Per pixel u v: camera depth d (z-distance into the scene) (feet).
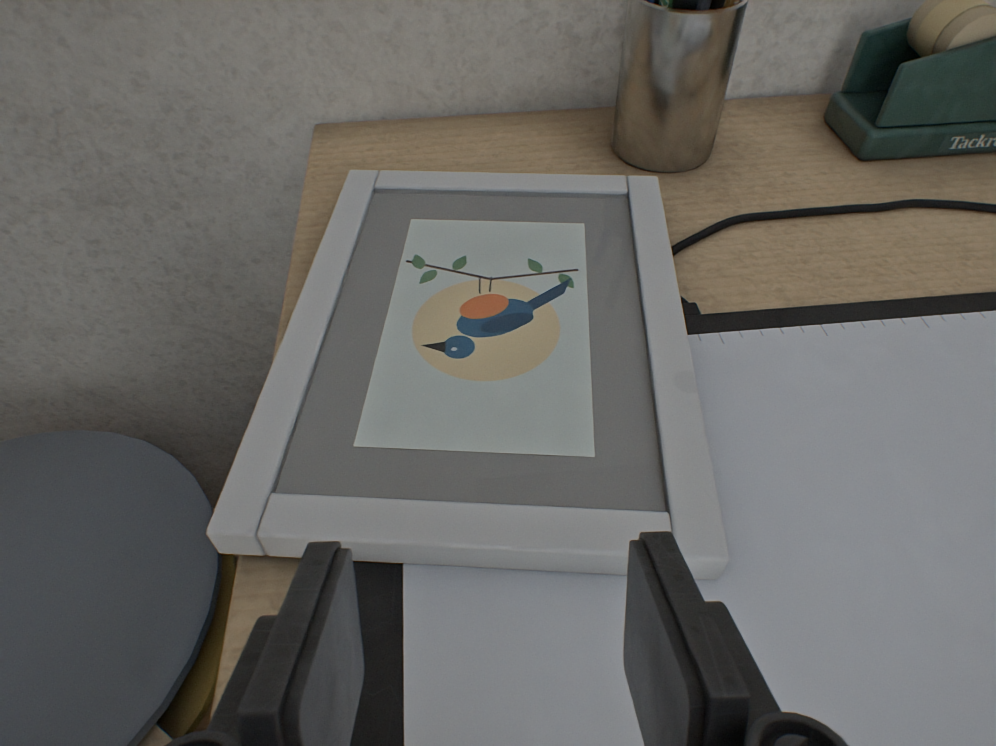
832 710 0.676
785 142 1.479
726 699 0.274
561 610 0.749
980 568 0.776
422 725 0.672
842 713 0.674
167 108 1.529
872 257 1.201
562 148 1.475
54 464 1.858
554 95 1.595
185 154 1.613
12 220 1.696
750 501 0.841
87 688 1.454
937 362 0.997
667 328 0.981
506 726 0.670
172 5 1.377
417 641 0.728
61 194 1.657
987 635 0.724
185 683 1.636
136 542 1.692
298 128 1.593
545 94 1.591
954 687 0.689
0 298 1.866
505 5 1.439
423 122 1.564
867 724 0.667
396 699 0.689
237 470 0.821
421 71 1.523
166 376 2.149
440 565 0.788
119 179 1.643
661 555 0.366
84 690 1.451
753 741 0.264
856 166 1.408
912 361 0.999
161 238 1.776
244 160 1.639
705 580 0.771
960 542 0.799
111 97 1.499
